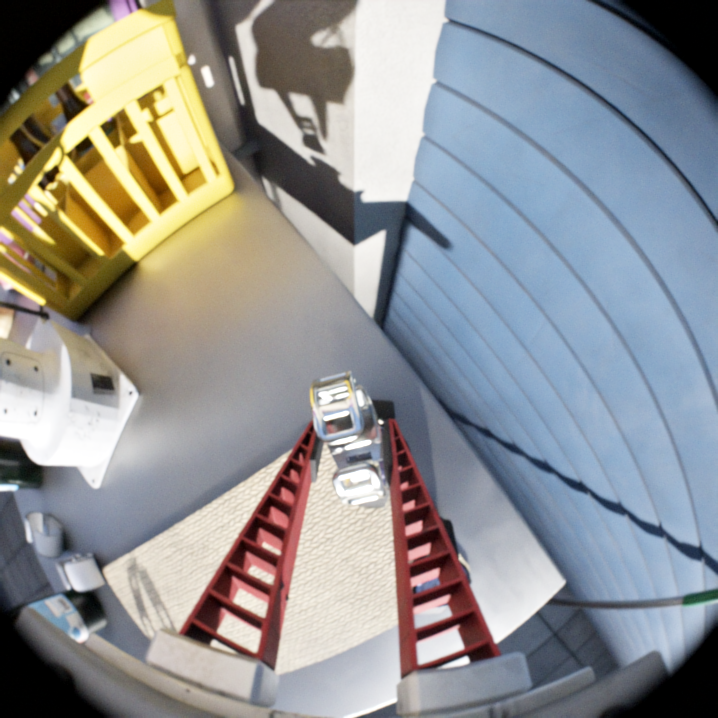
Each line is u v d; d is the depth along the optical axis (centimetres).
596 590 54.5
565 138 16.5
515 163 23.2
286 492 9.9
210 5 17.1
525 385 46.3
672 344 17.6
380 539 21.1
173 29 9.0
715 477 14.3
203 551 20.1
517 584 19.9
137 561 18.9
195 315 26.1
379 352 25.6
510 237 30.9
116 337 25.4
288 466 10.4
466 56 16.9
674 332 17.0
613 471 33.6
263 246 28.3
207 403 24.0
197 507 21.4
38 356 14.7
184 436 23.1
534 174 22.2
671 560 23.1
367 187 35.4
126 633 15.7
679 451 20.1
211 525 20.8
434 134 29.1
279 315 26.3
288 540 7.1
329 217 47.5
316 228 57.0
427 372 86.1
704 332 13.5
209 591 5.1
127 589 17.7
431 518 8.5
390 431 12.8
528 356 41.7
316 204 48.4
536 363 41.2
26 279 15.6
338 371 25.0
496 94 18.5
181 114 17.4
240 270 27.5
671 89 5.0
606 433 32.4
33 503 18.7
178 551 19.8
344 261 55.6
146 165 25.1
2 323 23.5
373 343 25.8
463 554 21.0
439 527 7.9
